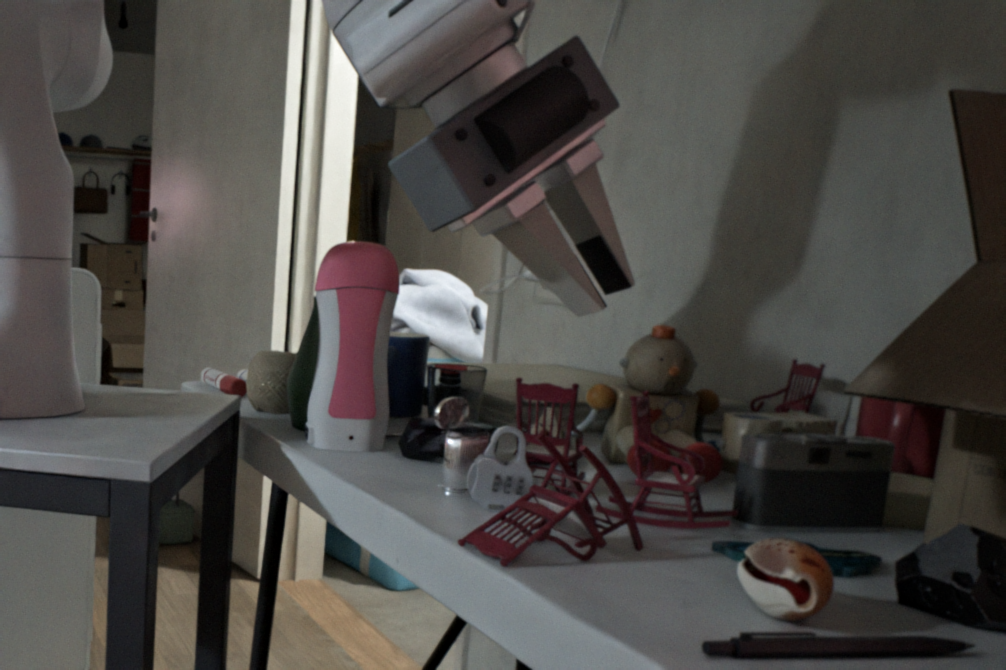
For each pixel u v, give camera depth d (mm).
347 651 2382
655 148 1375
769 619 539
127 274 6394
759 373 1200
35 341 894
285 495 1326
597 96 512
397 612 2662
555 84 490
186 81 3239
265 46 2731
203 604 1110
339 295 930
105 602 2642
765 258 1192
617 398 939
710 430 1162
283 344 2757
